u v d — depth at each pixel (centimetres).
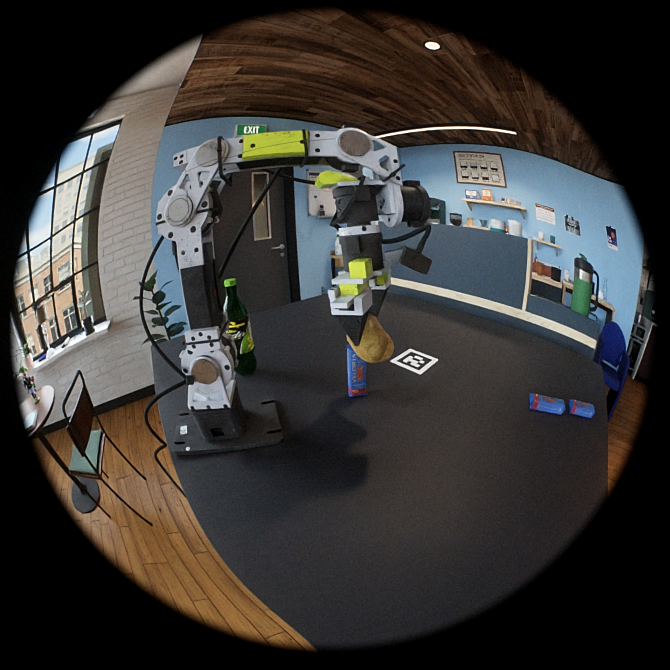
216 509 26.0
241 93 112.1
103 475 81.8
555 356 56.4
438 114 158.7
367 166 28.1
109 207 114.5
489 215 251.5
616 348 90.1
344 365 63.3
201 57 34.3
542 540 9.9
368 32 35.3
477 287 108.3
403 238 34.5
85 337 116.0
